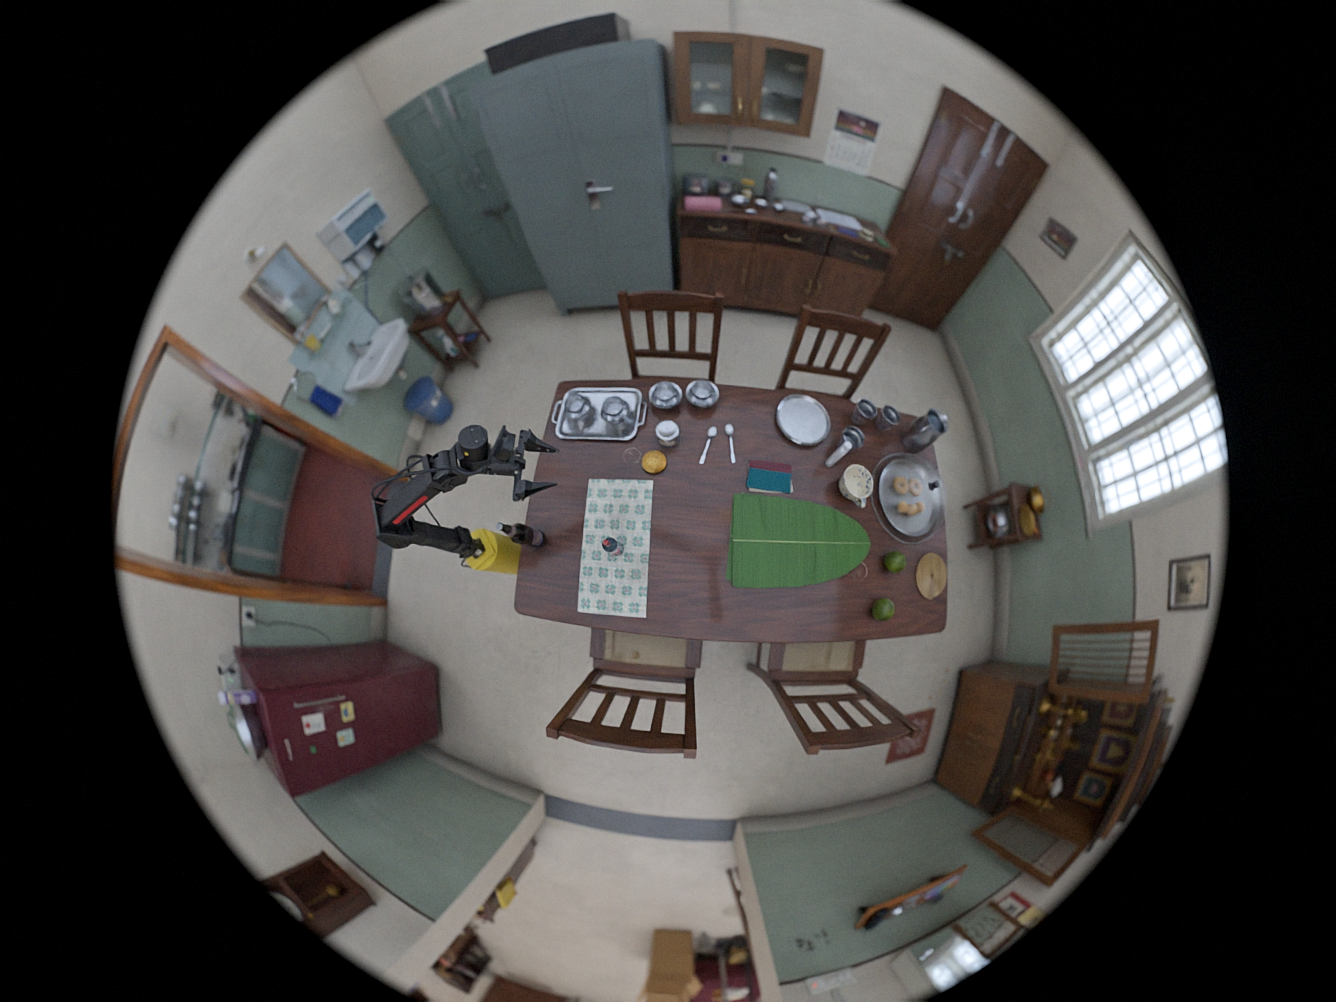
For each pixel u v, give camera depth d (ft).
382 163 1.811
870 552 2.907
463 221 4.674
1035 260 2.136
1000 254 3.132
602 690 3.109
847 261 4.610
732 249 5.011
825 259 4.729
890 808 3.379
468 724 4.734
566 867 3.706
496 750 4.593
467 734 4.670
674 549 3.021
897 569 2.654
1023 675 2.829
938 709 4.304
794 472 3.157
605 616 2.889
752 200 4.360
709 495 3.137
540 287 7.443
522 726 4.752
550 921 2.878
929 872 1.279
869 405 3.091
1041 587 3.383
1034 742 1.803
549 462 3.310
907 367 6.349
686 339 6.657
